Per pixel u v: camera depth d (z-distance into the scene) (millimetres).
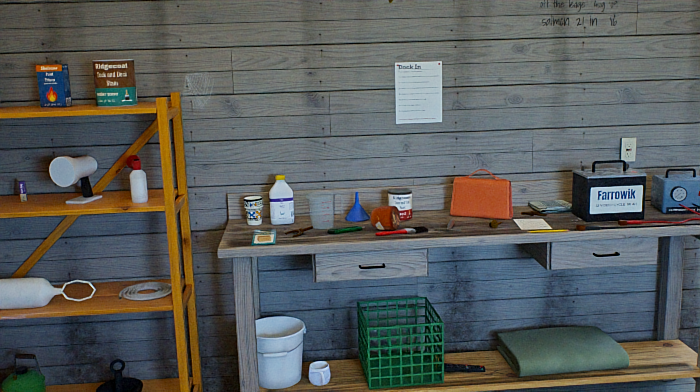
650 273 3614
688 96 3449
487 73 3350
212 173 3338
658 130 3471
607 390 3508
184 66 3234
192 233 3386
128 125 3265
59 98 3039
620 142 3461
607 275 3597
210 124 3294
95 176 3298
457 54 3321
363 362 3256
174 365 3507
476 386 3114
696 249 3612
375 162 3390
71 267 3371
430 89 3340
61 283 3382
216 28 3213
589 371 3224
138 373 3500
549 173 3470
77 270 3376
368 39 3276
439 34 3297
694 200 3183
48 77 3023
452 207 3279
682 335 3695
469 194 3243
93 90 3222
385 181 3412
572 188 3239
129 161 3078
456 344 3604
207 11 3196
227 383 3547
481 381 3158
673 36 3386
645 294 3634
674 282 3481
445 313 3567
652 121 3459
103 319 3433
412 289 3528
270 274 3456
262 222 3271
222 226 3391
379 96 3331
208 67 3243
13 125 3224
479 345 3615
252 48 3242
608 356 3194
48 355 3446
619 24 3355
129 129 3269
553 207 3296
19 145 3244
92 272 3384
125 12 3169
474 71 3343
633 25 3361
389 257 2938
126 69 2990
